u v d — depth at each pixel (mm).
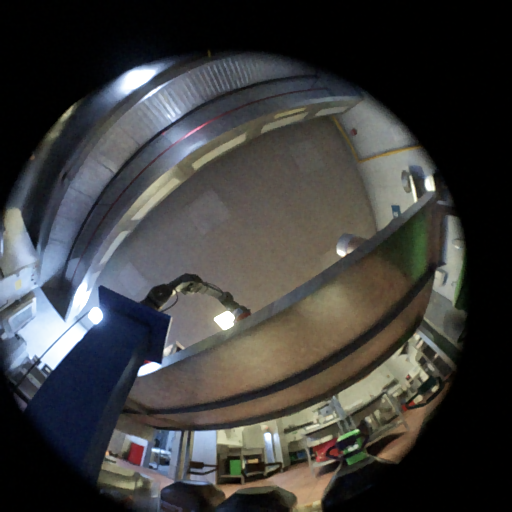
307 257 2354
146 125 874
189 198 1904
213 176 1762
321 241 2215
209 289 727
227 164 1677
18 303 685
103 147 805
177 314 2845
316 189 1807
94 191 1221
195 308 2783
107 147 842
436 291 910
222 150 1218
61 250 1484
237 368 400
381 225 1794
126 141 927
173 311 2811
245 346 355
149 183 1070
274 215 2045
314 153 1498
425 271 259
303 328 334
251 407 575
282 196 1901
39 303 1851
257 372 415
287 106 670
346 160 1466
